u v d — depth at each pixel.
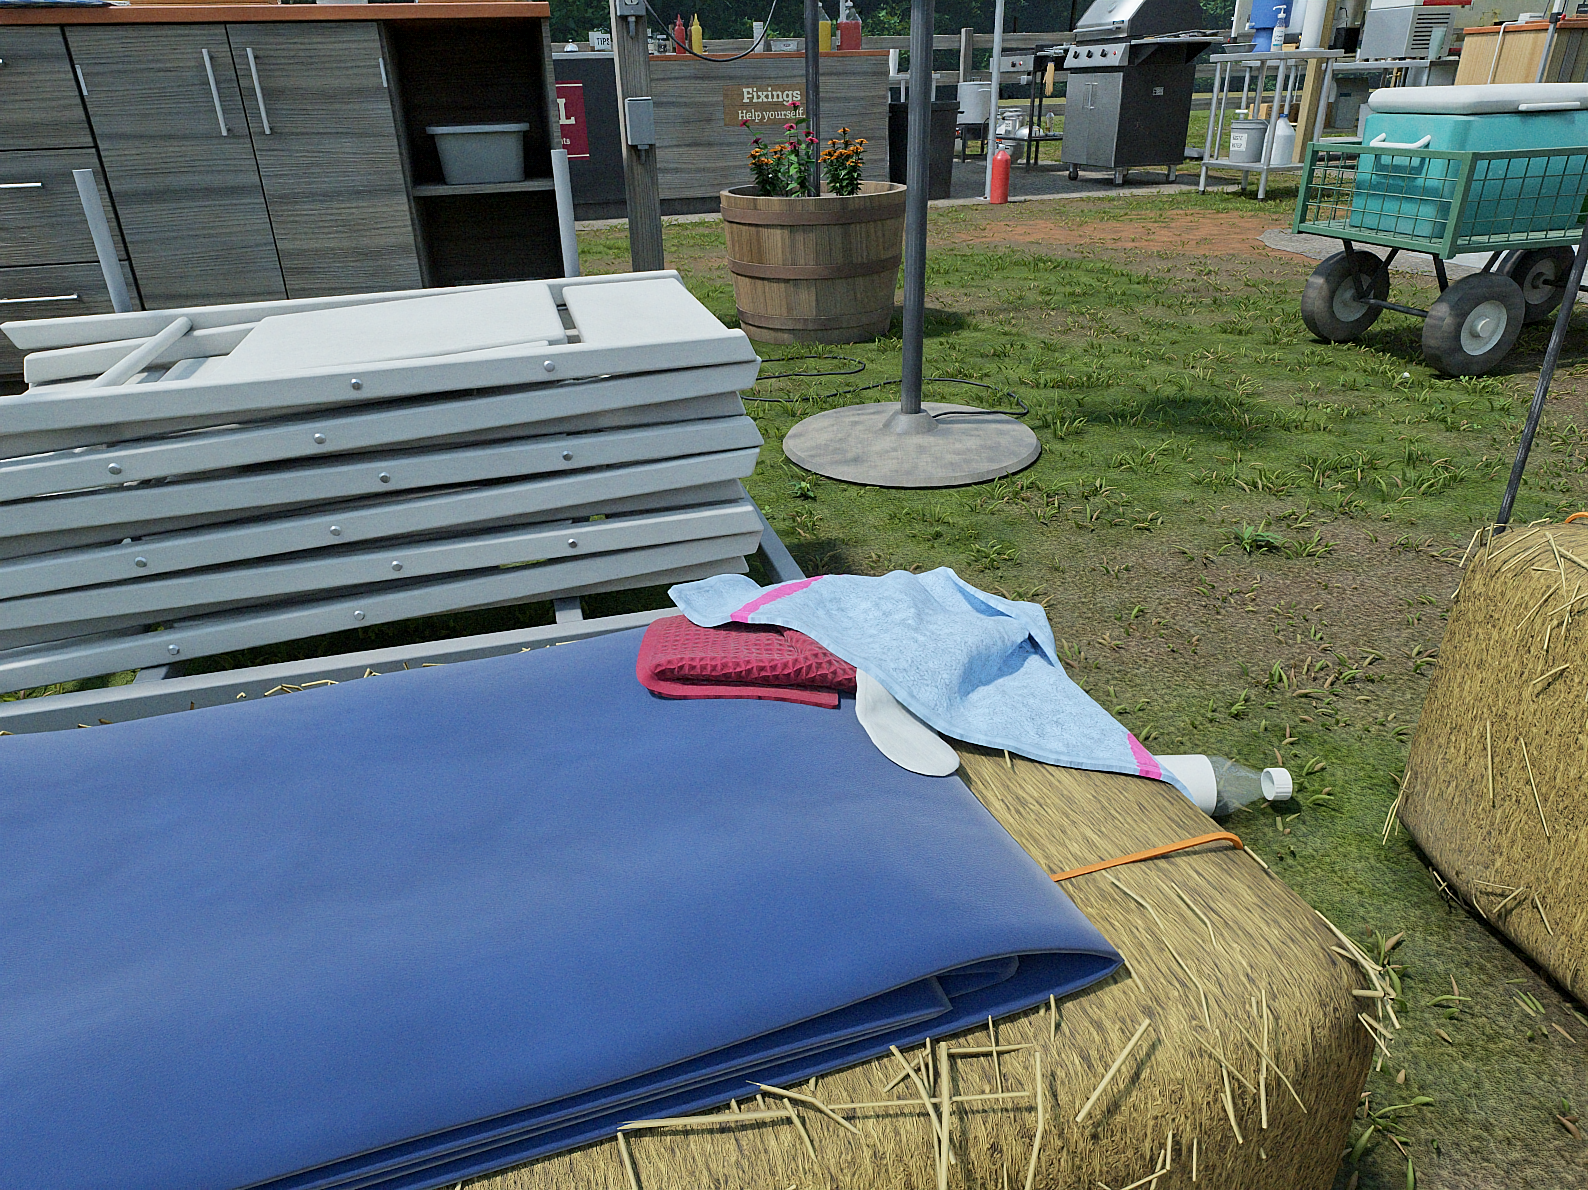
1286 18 6.039
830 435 2.203
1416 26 7.168
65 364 1.314
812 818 0.484
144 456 1.011
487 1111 0.363
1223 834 0.527
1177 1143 0.427
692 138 6.194
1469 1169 0.736
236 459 1.035
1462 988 0.880
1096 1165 0.418
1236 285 3.796
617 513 1.222
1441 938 0.931
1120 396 2.527
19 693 1.387
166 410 0.999
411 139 2.894
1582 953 0.821
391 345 1.125
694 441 1.159
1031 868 0.481
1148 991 0.442
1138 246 4.719
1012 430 2.218
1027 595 1.569
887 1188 0.388
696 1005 0.395
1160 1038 0.427
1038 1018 0.432
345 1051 0.378
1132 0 6.842
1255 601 1.532
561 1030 0.387
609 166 6.141
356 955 0.422
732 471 1.182
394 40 2.773
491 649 1.139
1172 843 0.522
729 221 3.067
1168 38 6.519
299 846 0.495
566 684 0.615
